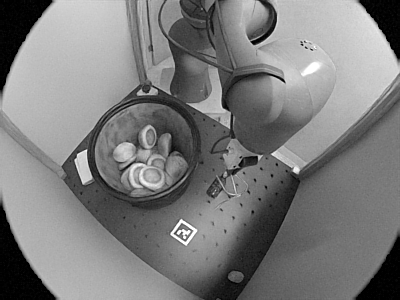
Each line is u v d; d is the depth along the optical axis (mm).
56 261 158
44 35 293
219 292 491
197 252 554
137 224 576
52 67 388
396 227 136
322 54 197
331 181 441
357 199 281
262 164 720
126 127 557
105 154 496
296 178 712
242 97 219
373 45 533
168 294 357
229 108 264
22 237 125
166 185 543
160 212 605
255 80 198
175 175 516
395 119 234
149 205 442
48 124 482
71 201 479
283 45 209
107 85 669
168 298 330
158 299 292
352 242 223
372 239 176
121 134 558
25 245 119
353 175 341
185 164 544
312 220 424
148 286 333
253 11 226
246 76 204
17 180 219
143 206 453
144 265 481
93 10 388
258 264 544
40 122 443
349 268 186
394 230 137
